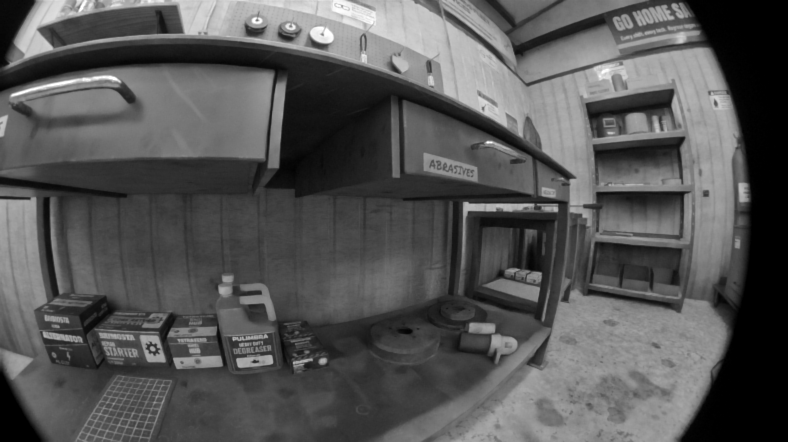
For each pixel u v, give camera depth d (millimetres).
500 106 1734
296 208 945
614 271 1325
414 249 1242
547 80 1886
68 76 82
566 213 717
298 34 837
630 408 281
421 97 274
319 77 229
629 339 636
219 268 789
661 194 923
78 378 245
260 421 386
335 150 436
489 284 1472
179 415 325
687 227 693
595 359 631
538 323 796
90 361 312
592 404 406
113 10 311
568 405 460
